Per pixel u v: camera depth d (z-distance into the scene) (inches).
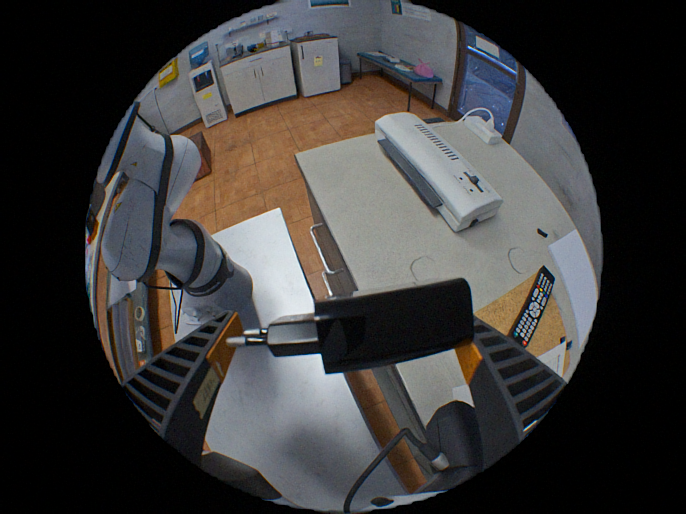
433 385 12.71
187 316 20.59
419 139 19.93
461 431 4.23
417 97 102.45
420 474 31.14
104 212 30.03
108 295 44.67
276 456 14.32
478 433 4.09
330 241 23.66
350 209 19.61
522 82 42.29
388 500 2.63
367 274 16.72
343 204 19.91
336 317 3.01
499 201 16.59
